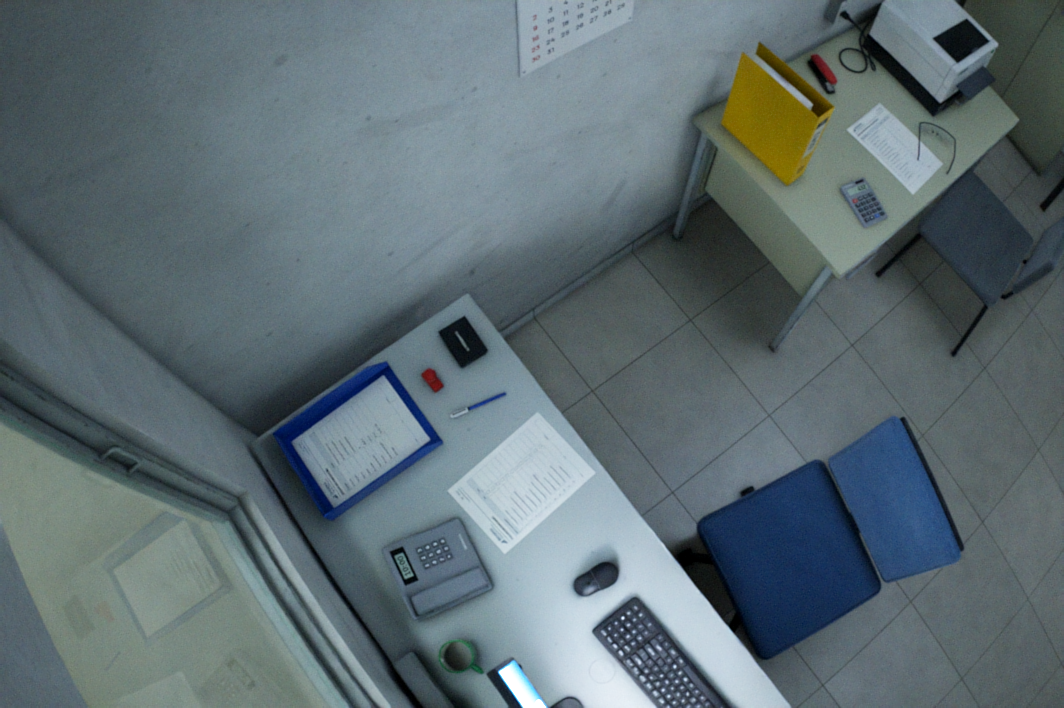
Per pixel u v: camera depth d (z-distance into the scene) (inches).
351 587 72.07
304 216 59.86
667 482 104.69
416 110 58.03
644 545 73.44
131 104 38.37
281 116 48.81
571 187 86.40
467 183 71.95
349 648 60.83
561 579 72.43
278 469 75.83
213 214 52.08
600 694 68.75
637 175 94.93
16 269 35.70
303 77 47.10
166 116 41.36
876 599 98.66
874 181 86.79
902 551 75.27
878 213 84.73
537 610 71.47
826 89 90.95
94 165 39.81
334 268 69.08
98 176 40.80
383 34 48.54
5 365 30.70
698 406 108.11
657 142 90.50
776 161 84.79
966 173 100.23
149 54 36.31
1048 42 97.39
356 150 57.39
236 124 46.45
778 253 96.36
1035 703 90.44
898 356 110.39
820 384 109.04
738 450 106.03
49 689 17.23
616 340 111.30
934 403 107.92
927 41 82.56
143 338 57.32
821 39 93.81
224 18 38.24
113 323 53.02
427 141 62.41
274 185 54.28
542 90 66.59
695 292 113.69
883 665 95.36
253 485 68.36
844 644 96.73
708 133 88.73
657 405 108.19
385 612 71.32
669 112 85.71
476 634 70.71
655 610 71.37
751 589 82.04
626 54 69.75
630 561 72.95
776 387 108.94
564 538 73.72
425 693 66.23
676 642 70.32
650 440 106.60
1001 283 94.31
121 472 44.00
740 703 68.12
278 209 56.89
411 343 80.15
